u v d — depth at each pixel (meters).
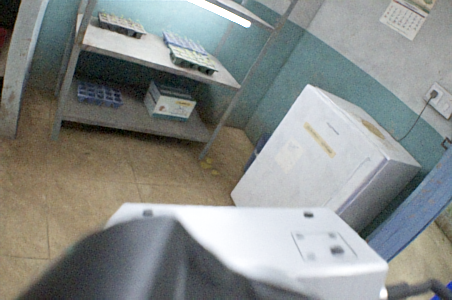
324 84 2.054
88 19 1.117
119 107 1.678
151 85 1.805
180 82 2.110
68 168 1.341
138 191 1.481
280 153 1.499
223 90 2.325
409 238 1.406
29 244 0.936
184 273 0.051
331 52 2.030
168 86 1.852
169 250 0.053
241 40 2.080
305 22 2.191
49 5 1.364
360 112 1.604
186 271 0.052
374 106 1.726
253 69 1.678
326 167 1.272
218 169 2.014
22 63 1.057
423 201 1.118
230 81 1.754
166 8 1.700
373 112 1.728
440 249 3.016
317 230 0.138
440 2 1.350
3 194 1.015
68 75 1.239
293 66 2.313
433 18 1.408
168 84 1.877
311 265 0.105
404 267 2.229
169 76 2.038
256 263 0.096
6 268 0.795
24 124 1.381
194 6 1.765
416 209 1.145
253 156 2.091
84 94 1.537
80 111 1.458
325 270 0.102
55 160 1.331
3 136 1.217
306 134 1.384
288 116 1.489
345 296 0.103
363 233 1.673
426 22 1.452
